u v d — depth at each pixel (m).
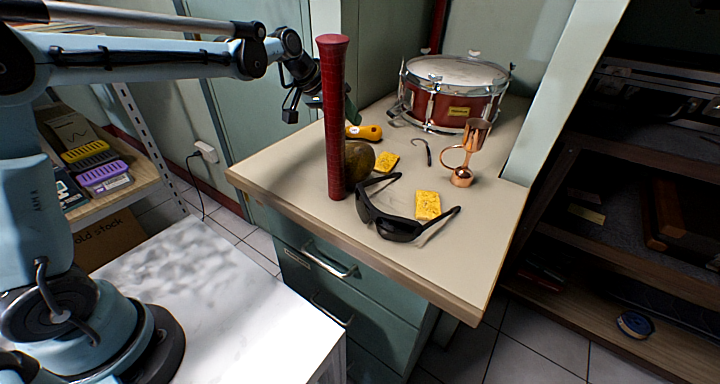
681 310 1.064
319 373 0.488
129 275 0.586
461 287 0.393
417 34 0.942
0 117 0.260
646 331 1.006
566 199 1.043
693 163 0.655
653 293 1.117
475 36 0.929
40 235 0.283
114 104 1.894
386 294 0.524
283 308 0.538
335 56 0.362
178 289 0.564
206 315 0.525
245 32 0.361
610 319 1.088
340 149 0.456
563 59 0.441
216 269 0.600
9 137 0.269
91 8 0.239
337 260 0.566
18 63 0.224
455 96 0.665
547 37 0.826
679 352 1.001
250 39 0.387
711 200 0.900
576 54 0.429
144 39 0.313
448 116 0.699
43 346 0.323
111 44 0.287
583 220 0.961
